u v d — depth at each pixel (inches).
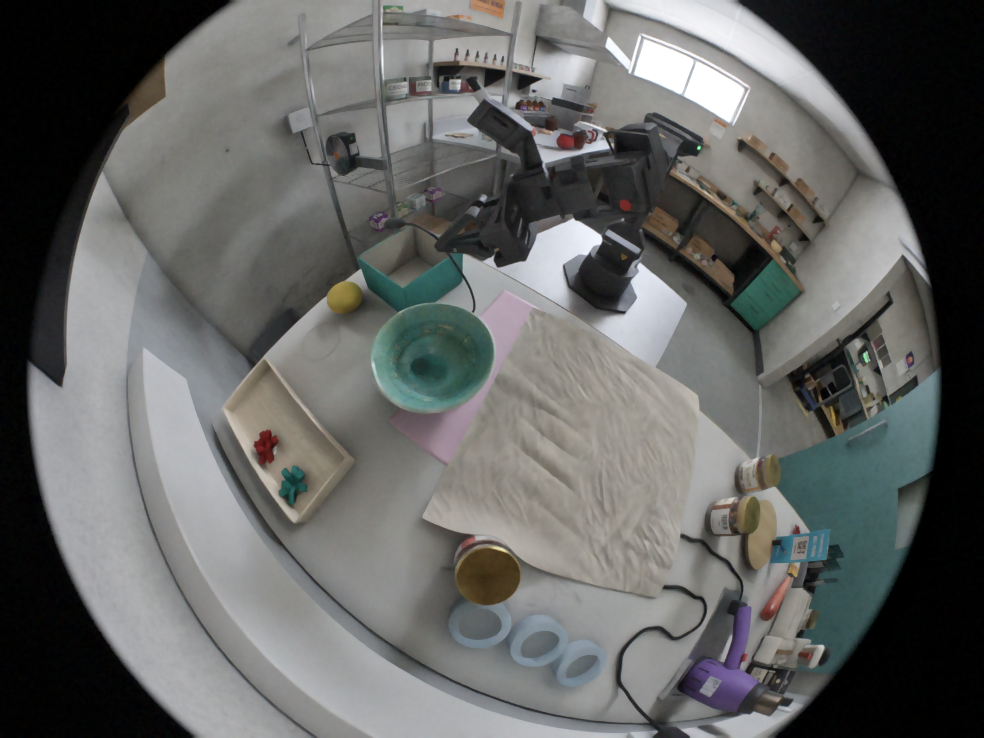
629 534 11.31
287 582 5.65
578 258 25.10
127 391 4.16
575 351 15.94
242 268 26.28
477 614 9.31
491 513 11.56
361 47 12.59
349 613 8.64
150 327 8.20
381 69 10.21
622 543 11.08
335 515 10.73
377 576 9.69
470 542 9.20
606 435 13.71
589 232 28.68
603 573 10.37
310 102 14.62
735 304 73.15
